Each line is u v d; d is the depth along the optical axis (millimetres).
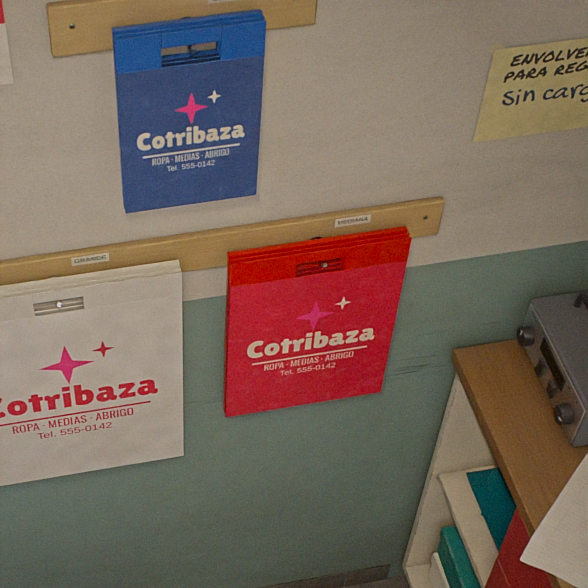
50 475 2222
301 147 1777
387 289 1987
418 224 1934
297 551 2741
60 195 1761
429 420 2419
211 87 1590
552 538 1948
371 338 2082
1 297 1841
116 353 1983
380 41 1651
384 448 2469
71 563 2591
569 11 1672
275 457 2417
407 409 2373
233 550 2681
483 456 2496
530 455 2054
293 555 2752
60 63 1580
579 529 1957
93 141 1693
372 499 2621
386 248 1907
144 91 1575
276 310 1975
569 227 2034
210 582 2777
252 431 2330
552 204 1981
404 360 2243
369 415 2364
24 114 1634
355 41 1643
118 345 1968
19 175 1716
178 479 2413
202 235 1864
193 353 2108
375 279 1961
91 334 1934
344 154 1804
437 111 1772
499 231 2008
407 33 1649
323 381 2154
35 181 1731
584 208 2003
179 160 1680
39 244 1830
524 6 1651
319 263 1901
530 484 2016
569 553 1929
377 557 2838
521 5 1648
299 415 2318
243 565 2744
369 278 1956
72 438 2145
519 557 2052
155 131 1631
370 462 2501
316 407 2308
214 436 2319
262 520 2602
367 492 2594
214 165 1700
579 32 1705
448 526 2706
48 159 1703
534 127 1831
